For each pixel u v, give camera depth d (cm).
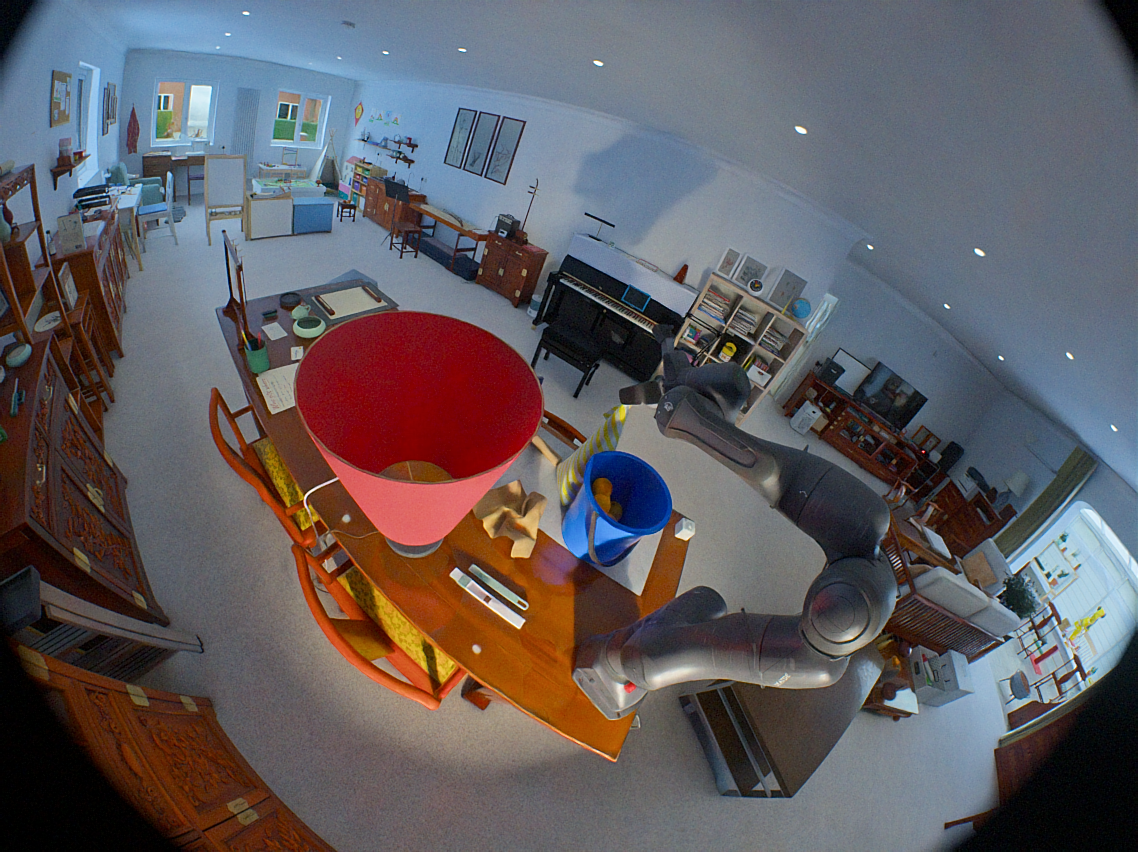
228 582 73.5
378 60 292.6
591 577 79.7
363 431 59.1
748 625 32.7
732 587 166.6
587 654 56.3
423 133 443.7
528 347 336.5
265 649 62.7
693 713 92.2
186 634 42.3
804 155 162.5
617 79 191.3
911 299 311.4
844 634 19.0
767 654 27.1
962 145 53.9
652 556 90.7
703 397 55.3
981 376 278.0
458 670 57.9
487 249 400.8
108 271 93.2
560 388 295.7
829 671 20.5
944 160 68.5
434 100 415.2
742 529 215.2
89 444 45.1
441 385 68.7
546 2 110.2
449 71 302.4
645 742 79.9
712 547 192.8
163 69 170.3
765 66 96.5
